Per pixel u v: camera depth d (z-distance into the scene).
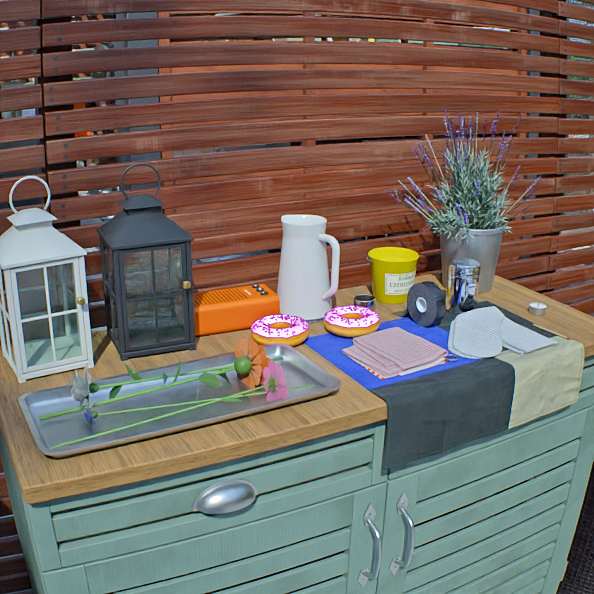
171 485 1.026
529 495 1.420
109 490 0.985
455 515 1.327
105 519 1.000
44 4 1.254
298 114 1.552
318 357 1.295
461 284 1.455
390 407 1.126
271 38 6.044
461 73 1.700
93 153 1.387
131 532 1.029
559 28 1.802
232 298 1.408
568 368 1.296
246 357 1.183
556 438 1.394
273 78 1.500
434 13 1.613
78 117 1.353
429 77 1.663
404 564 1.248
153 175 1.453
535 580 1.637
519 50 3.499
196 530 1.068
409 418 1.145
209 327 1.383
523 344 1.302
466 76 1.709
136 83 1.382
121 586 1.042
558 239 2.013
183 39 7.902
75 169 1.382
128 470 0.964
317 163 1.603
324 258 1.439
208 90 1.449
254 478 1.089
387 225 1.731
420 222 1.772
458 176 1.577
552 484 1.448
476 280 1.458
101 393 1.162
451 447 1.210
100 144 1.388
